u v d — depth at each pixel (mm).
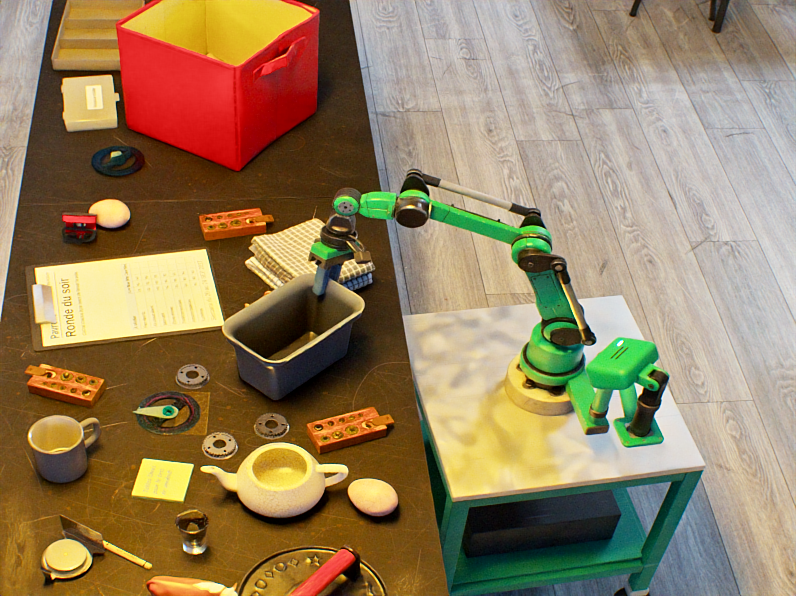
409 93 4036
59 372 2134
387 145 3834
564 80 4140
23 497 1972
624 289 3436
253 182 2559
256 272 2359
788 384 3214
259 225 2432
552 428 2336
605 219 3643
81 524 1942
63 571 1858
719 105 4093
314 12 2532
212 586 1792
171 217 2469
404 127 3904
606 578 2764
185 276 2348
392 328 2286
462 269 3457
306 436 2096
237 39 2703
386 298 2340
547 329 2232
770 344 3315
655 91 4127
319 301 2204
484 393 2389
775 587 2765
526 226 2126
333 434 2071
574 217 3641
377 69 4123
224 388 2161
